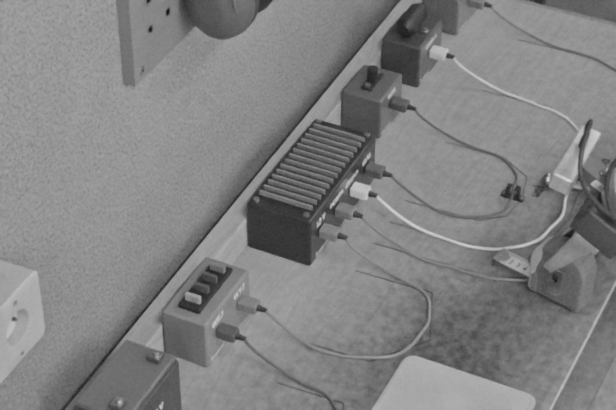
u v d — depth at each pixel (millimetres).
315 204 2130
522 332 2063
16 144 1690
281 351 2036
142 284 2058
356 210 2241
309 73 2368
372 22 2545
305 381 1997
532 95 2442
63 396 1947
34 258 1791
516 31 2570
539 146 2349
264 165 2311
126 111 1889
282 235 2141
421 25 2455
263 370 2011
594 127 2383
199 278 2023
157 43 1876
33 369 1861
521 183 2286
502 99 2434
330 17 2381
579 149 1947
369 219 2227
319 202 2135
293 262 2161
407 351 2037
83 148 1822
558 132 2374
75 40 1740
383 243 2190
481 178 2294
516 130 2377
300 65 2328
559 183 1925
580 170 1896
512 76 2479
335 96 2362
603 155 2334
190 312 1986
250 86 2190
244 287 2046
